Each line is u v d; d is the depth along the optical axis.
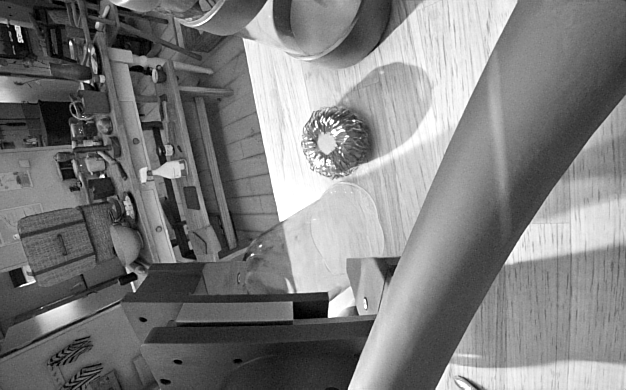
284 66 0.277
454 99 0.184
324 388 0.065
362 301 0.149
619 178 0.136
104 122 1.288
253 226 1.915
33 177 2.627
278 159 0.316
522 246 0.176
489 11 0.157
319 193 0.288
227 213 1.735
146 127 2.107
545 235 0.166
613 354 0.153
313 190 0.292
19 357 2.401
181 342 0.070
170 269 0.101
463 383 0.224
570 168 0.150
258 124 1.630
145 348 0.069
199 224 1.513
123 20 2.402
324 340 0.073
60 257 1.318
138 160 1.381
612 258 0.145
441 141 0.197
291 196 0.316
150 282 0.096
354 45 0.190
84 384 2.722
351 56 0.204
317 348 0.074
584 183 0.147
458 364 0.227
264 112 0.313
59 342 2.679
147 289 0.092
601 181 0.142
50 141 3.176
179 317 0.078
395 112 0.215
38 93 3.065
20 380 2.385
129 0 0.094
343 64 0.217
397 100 0.211
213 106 1.904
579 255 0.156
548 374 0.181
